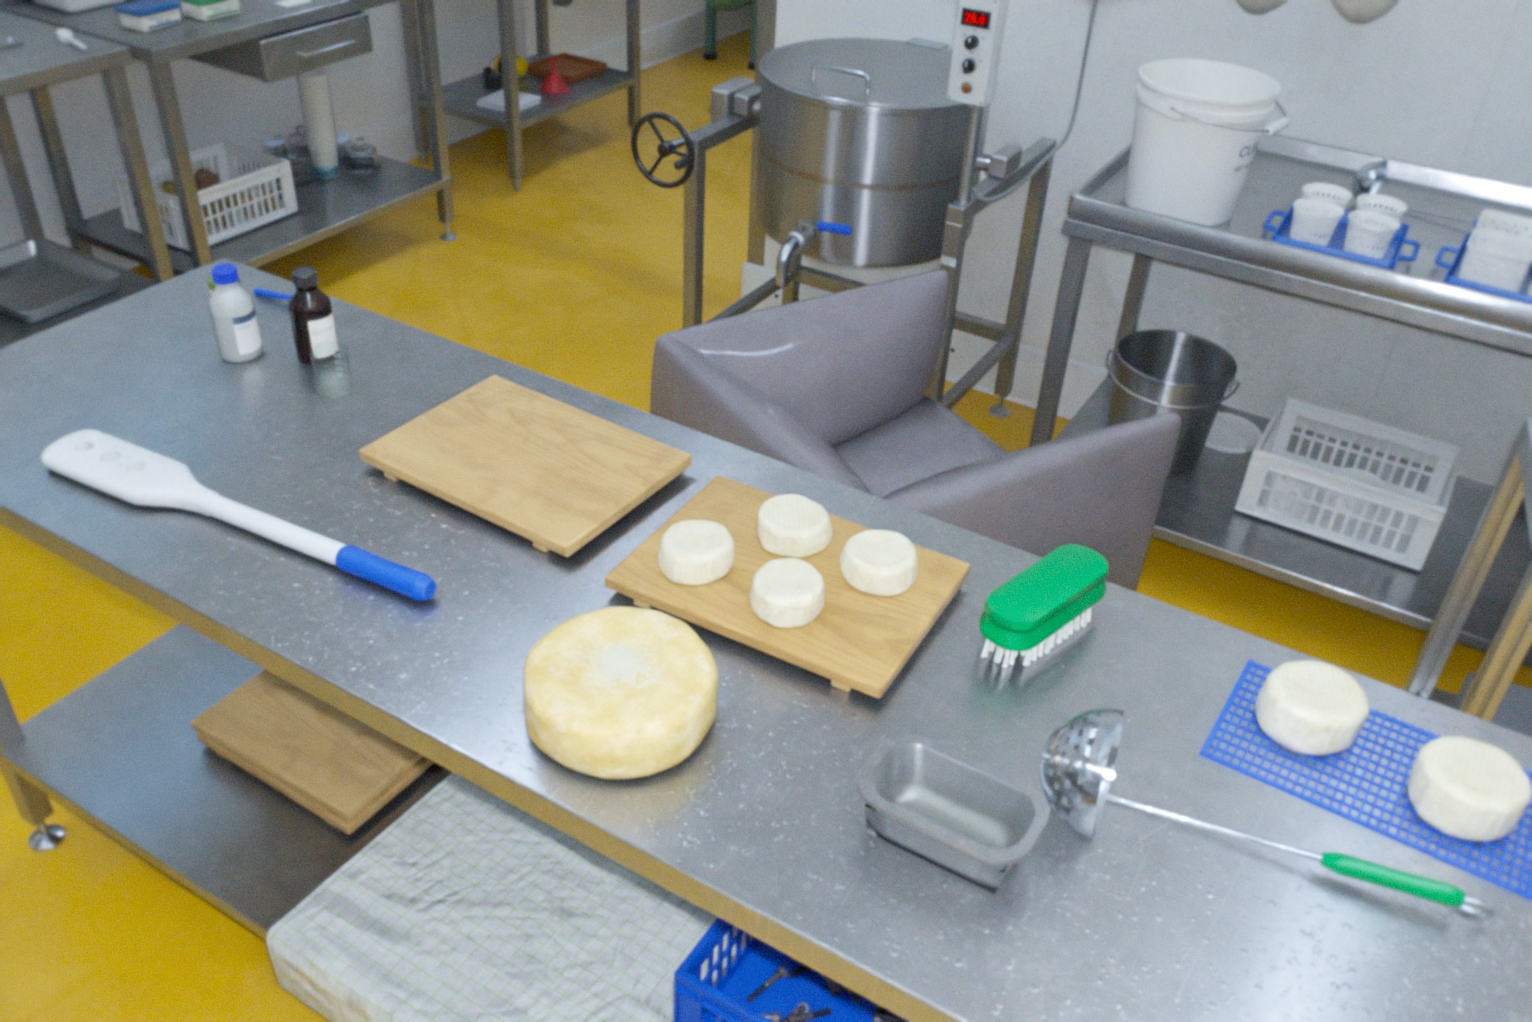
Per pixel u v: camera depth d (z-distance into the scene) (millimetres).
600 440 1748
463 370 1949
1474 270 2357
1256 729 1382
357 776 2042
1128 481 2238
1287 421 3074
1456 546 2872
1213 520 2913
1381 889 1218
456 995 1798
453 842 2018
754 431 2157
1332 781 1330
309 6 3651
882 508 1698
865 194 2951
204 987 2060
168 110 3370
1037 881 1207
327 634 1446
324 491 1673
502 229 4559
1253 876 1223
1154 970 1133
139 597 1533
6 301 3474
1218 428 3236
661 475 1685
